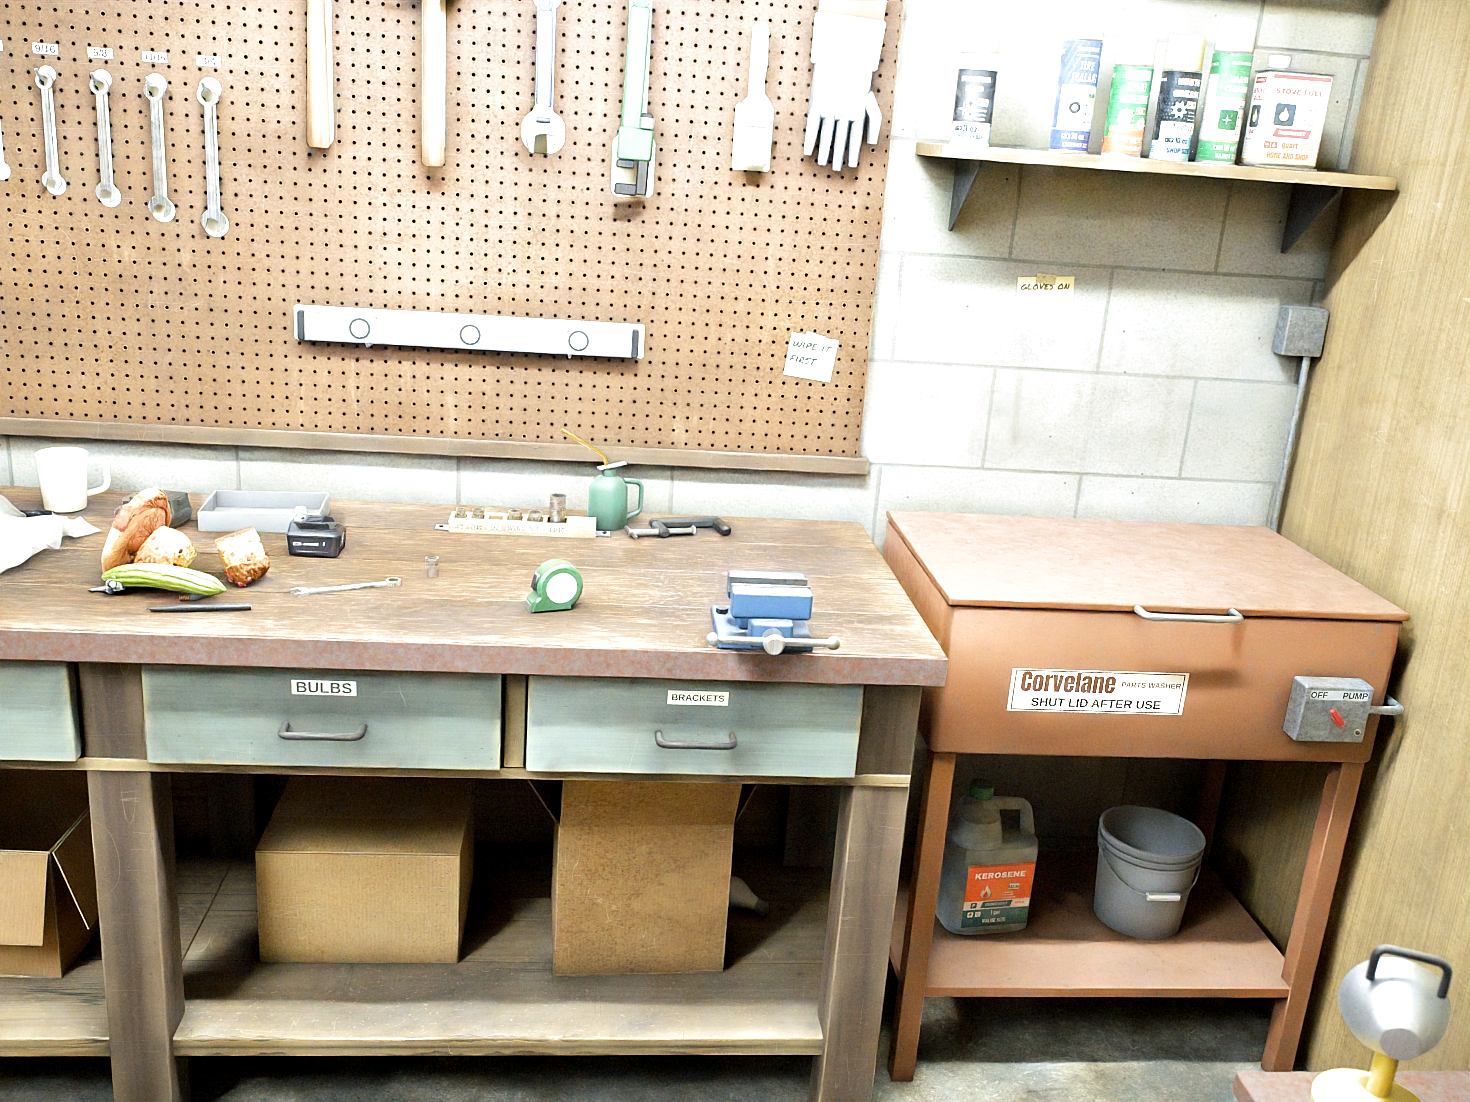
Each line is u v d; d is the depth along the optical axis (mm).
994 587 2161
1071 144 2269
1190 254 2516
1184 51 2249
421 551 2242
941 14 2343
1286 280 2549
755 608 1868
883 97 2362
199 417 2423
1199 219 2497
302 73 2263
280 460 2477
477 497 2533
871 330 2504
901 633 2029
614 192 2325
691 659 1908
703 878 2296
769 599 1866
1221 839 2877
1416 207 2277
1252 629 2167
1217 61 2274
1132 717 2197
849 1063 2205
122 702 1897
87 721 1901
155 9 2212
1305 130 2298
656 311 2440
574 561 2249
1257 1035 2595
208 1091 2247
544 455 2493
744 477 2569
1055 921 2567
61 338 2359
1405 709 2252
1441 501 2179
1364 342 2415
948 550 2341
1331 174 2288
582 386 2470
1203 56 2264
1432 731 2178
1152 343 2562
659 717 1957
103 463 2344
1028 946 2480
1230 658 2180
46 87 2216
